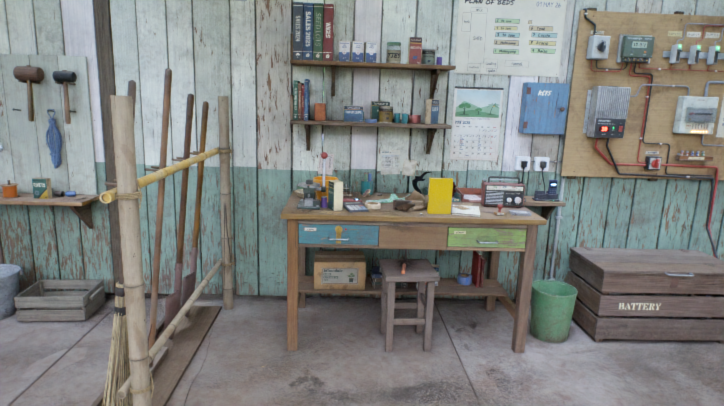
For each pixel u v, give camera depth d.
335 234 2.514
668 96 3.001
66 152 2.963
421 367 2.517
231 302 3.110
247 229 3.126
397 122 2.858
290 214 2.452
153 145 2.995
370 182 2.982
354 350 2.663
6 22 2.821
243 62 2.912
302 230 2.504
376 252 3.190
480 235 2.543
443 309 3.223
